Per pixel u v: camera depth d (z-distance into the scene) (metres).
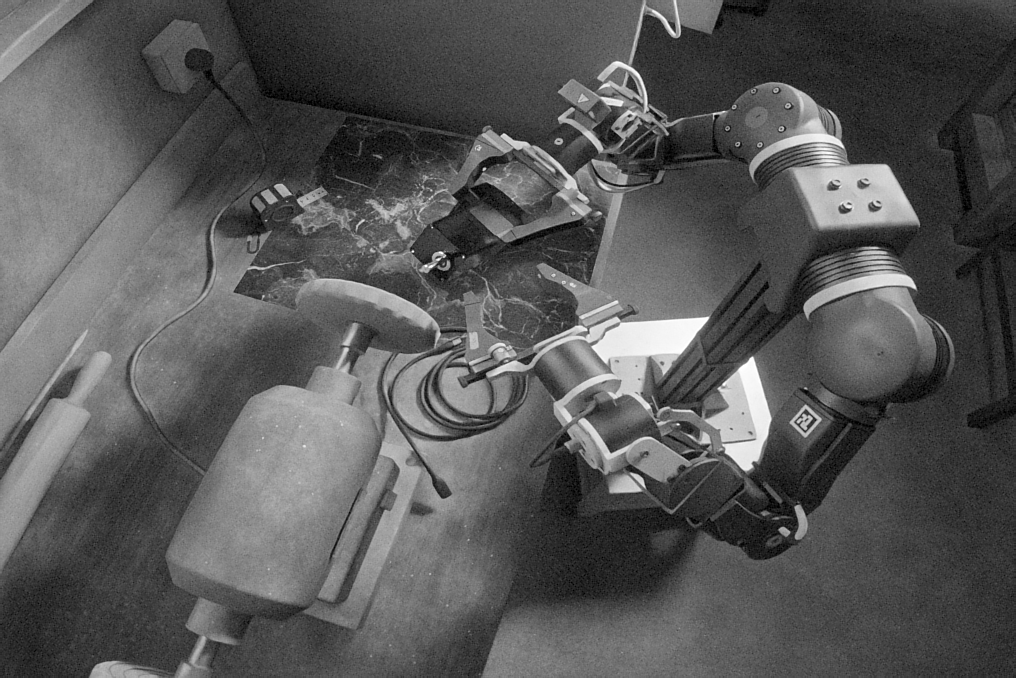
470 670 0.599
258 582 0.466
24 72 0.706
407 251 0.958
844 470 1.508
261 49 1.122
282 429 0.544
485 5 0.906
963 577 1.296
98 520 0.698
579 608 1.324
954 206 2.056
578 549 1.414
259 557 0.475
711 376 0.996
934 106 2.378
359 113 1.198
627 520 1.456
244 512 0.495
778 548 0.561
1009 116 1.963
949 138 2.181
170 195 1.002
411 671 0.598
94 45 0.800
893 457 1.521
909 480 1.477
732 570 1.364
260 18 1.056
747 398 1.204
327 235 0.978
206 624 0.467
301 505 0.509
